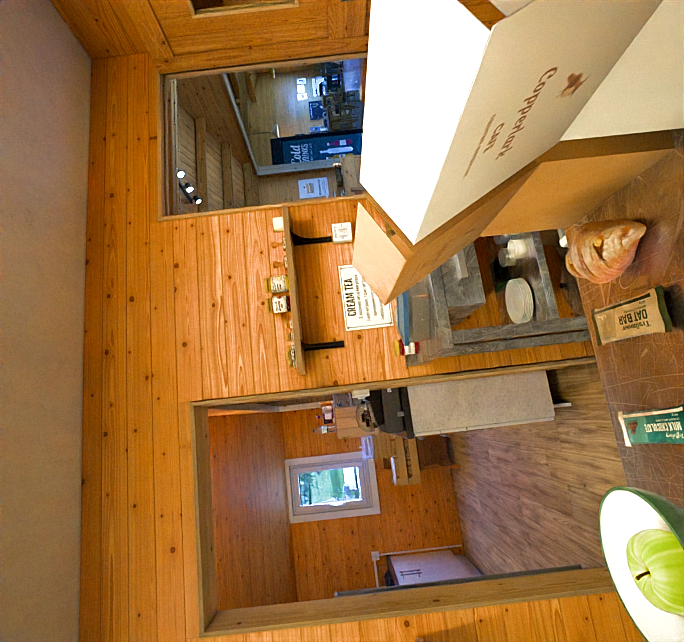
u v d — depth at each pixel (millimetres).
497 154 316
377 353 2002
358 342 2015
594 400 2255
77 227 2102
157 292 2095
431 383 2512
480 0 2139
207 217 2178
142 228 2174
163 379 1999
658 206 466
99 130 2311
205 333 2043
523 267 1694
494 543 4143
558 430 2671
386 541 5419
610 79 330
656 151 437
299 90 15005
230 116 5300
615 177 487
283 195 6654
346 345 2014
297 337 1854
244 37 2206
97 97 2359
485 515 4334
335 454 5646
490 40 180
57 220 1945
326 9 2101
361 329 2029
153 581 1807
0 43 1695
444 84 219
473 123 241
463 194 347
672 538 444
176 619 1772
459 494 5285
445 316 1515
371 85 278
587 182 493
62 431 1815
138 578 1811
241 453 4730
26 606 1511
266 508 5008
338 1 2054
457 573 4601
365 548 5407
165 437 1940
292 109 14838
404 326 1607
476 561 4841
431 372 1976
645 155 443
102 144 2291
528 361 1976
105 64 2408
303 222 2158
